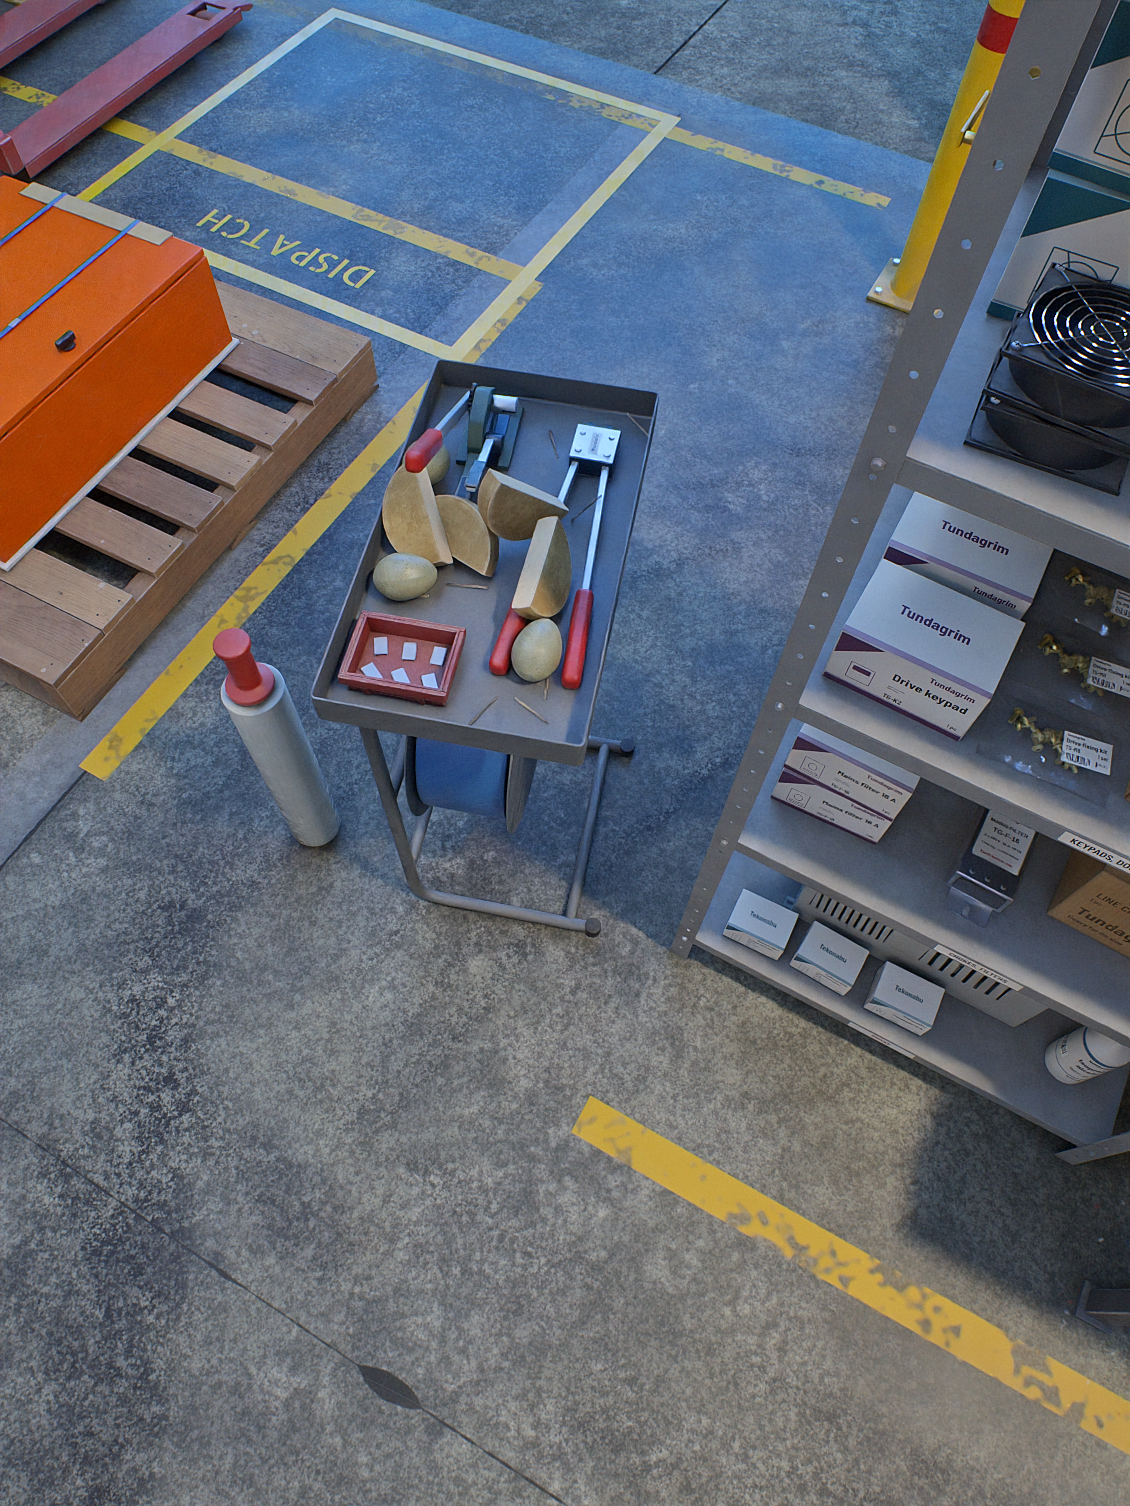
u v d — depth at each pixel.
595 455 1.333
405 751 1.476
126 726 2.094
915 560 1.068
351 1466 1.489
